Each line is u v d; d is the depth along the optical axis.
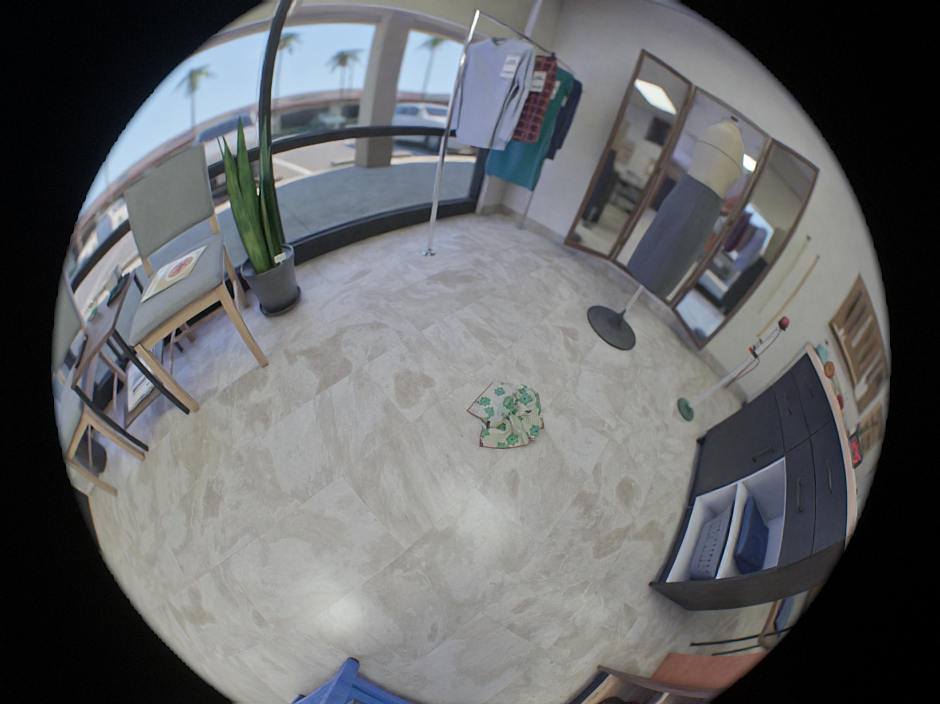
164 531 0.280
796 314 0.746
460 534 0.668
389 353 1.021
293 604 0.387
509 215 2.233
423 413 0.896
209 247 0.542
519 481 0.808
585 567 0.634
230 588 0.315
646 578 0.594
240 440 0.651
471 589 0.560
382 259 1.413
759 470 0.468
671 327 1.699
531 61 0.565
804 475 0.219
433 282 1.355
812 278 0.514
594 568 0.631
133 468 0.315
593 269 1.922
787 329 0.856
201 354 0.778
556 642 0.443
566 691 0.274
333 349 0.975
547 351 1.206
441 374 1.011
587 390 1.110
